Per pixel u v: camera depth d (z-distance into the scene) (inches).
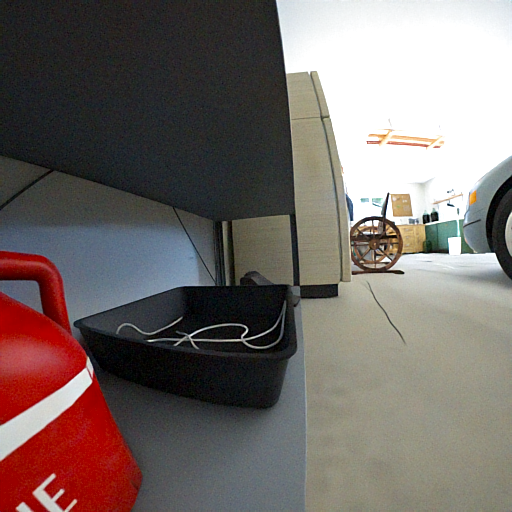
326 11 29.31
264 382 6.26
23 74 2.04
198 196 20.91
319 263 40.86
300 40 43.00
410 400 8.81
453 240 114.01
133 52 3.37
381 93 64.56
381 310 28.38
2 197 5.28
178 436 5.07
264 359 5.75
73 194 10.79
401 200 191.66
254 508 2.47
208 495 2.82
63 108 4.31
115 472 2.13
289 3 28.07
